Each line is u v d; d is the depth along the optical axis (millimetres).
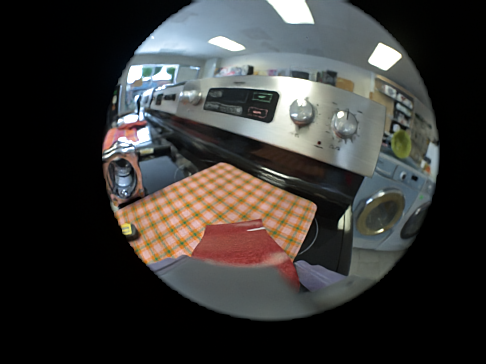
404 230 517
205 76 4749
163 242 106
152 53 1933
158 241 101
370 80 2556
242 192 274
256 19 1535
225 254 97
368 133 225
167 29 1064
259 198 267
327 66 3042
